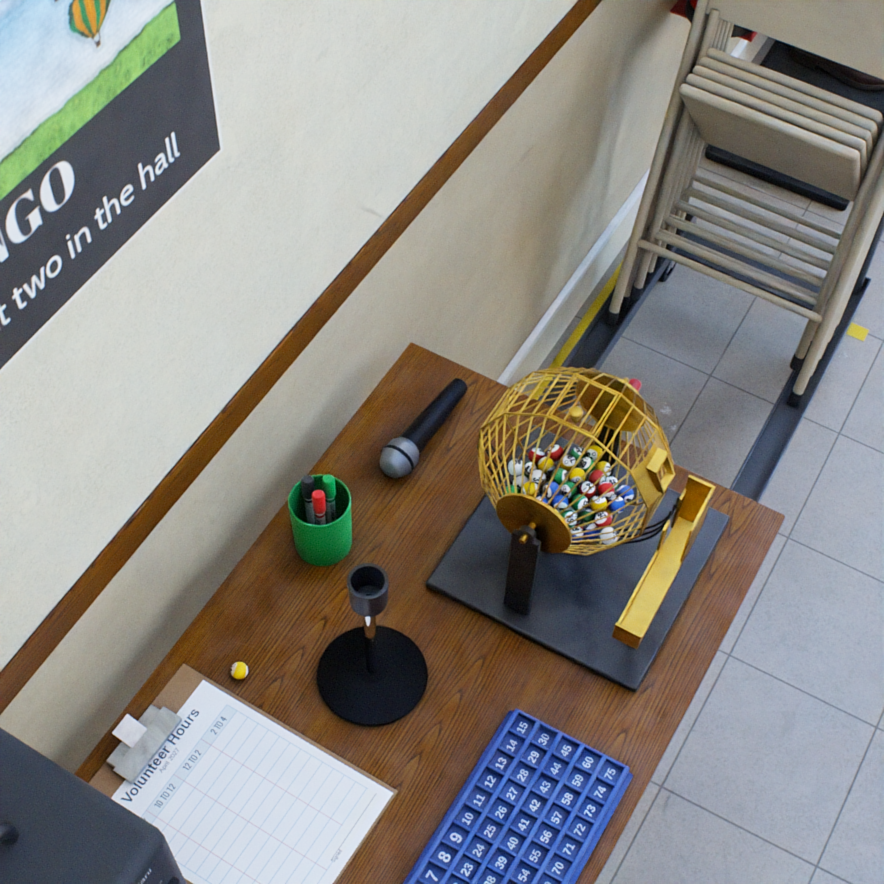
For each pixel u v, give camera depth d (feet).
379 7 5.070
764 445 8.498
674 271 10.123
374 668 5.330
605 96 8.264
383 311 6.495
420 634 5.552
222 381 5.273
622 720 5.335
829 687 8.082
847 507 8.873
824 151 7.203
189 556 5.703
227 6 4.151
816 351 8.386
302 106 4.878
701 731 7.903
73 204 3.868
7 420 4.063
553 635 5.516
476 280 7.563
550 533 5.125
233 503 5.881
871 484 8.988
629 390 5.381
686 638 5.559
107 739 5.241
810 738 7.880
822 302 8.295
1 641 4.587
